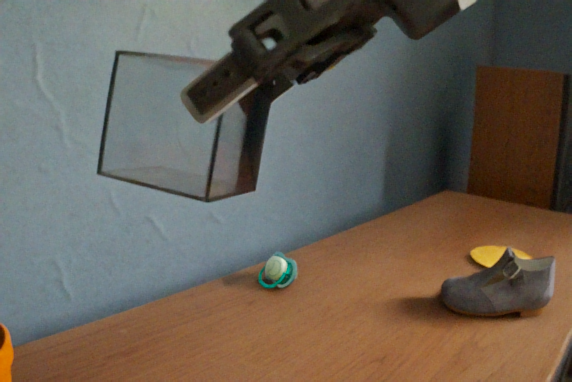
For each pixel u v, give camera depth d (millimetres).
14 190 499
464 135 1473
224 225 762
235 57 230
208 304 530
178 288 710
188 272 721
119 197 610
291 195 874
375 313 519
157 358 416
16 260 511
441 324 492
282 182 849
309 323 496
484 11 1480
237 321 495
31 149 507
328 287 585
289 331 479
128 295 643
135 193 628
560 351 422
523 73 1022
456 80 1361
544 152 1008
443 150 1359
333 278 612
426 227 826
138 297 656
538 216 901
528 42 1482
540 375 385
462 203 991
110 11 550
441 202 996
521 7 1474
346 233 788
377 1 236
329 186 957
